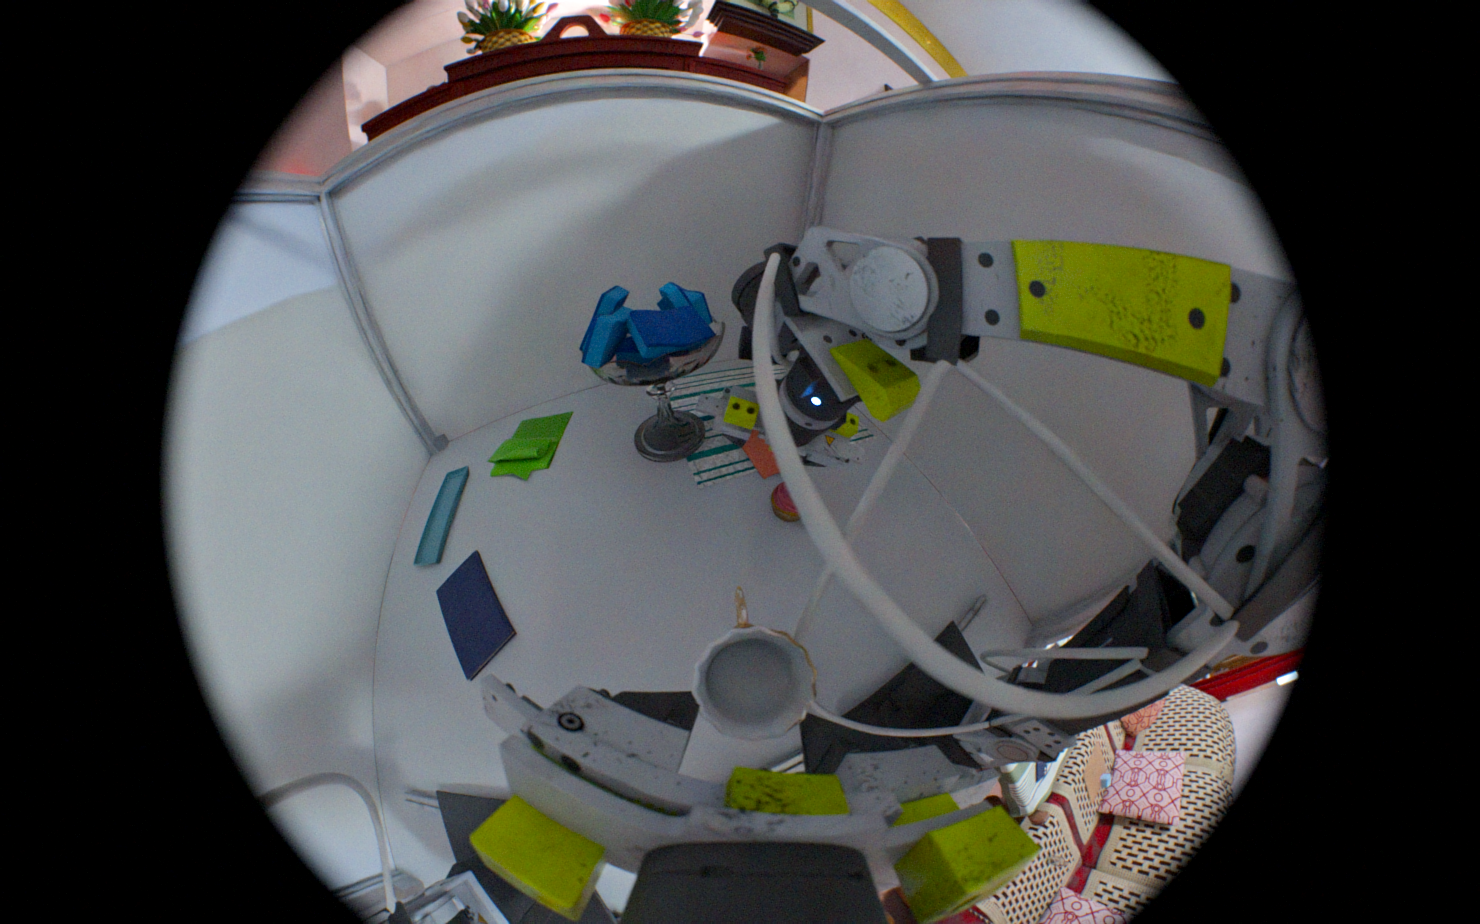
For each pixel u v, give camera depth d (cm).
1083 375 15.6
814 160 35.6
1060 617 21.1
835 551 5.1
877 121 17.9
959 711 15.2
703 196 39.8
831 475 50.2
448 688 14.6
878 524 43.3
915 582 35.9
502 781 9.2
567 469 45.9
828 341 15.2
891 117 15.1
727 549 38.6
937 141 13.5
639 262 47.6
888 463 9.7
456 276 24.5
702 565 36.6
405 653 13.7
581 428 54.2
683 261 51.9
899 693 22.0
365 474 18.0
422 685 12.3
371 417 19.6
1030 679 9.8
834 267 10.4
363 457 17.5
